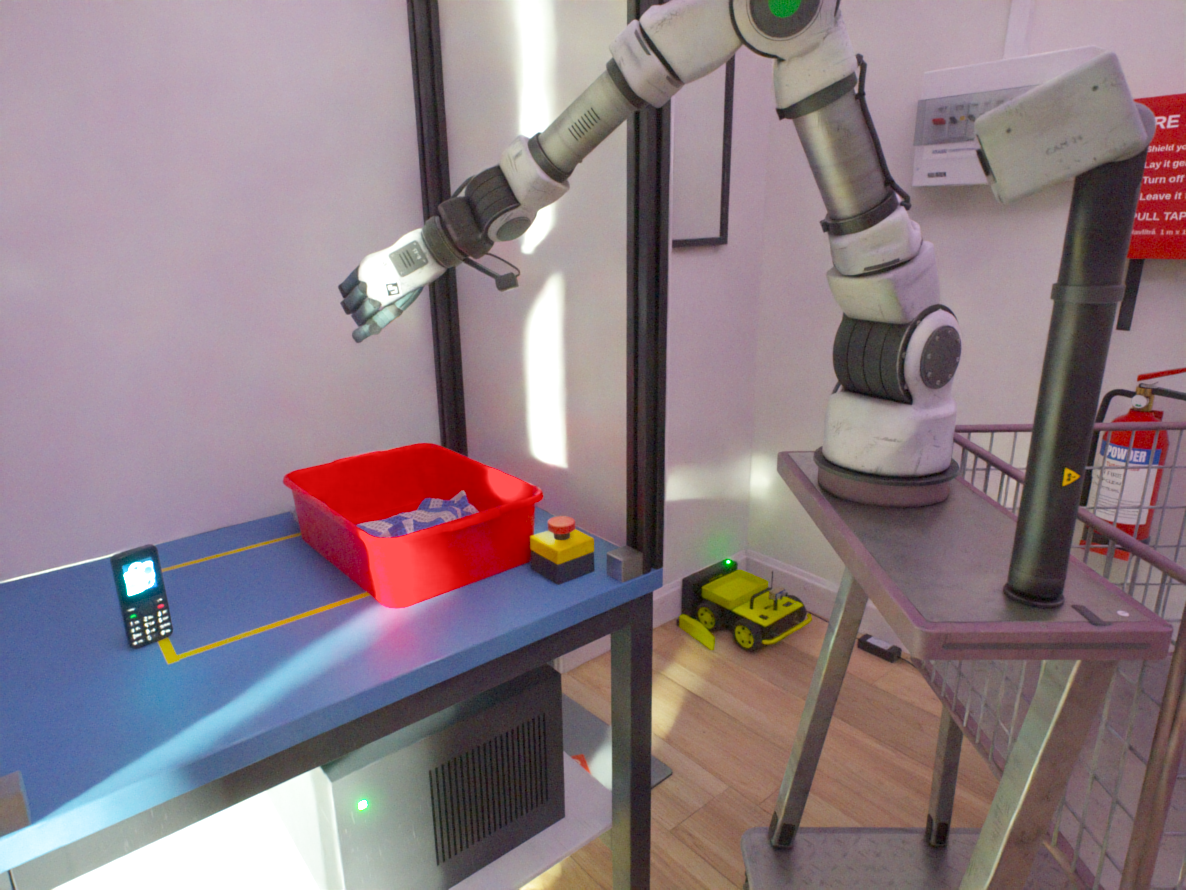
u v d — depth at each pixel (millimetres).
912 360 877
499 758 1159
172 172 1142
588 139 849
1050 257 1701
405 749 1045
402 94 1331
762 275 2293
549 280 1205
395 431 1465
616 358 1115
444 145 1358
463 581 1073
